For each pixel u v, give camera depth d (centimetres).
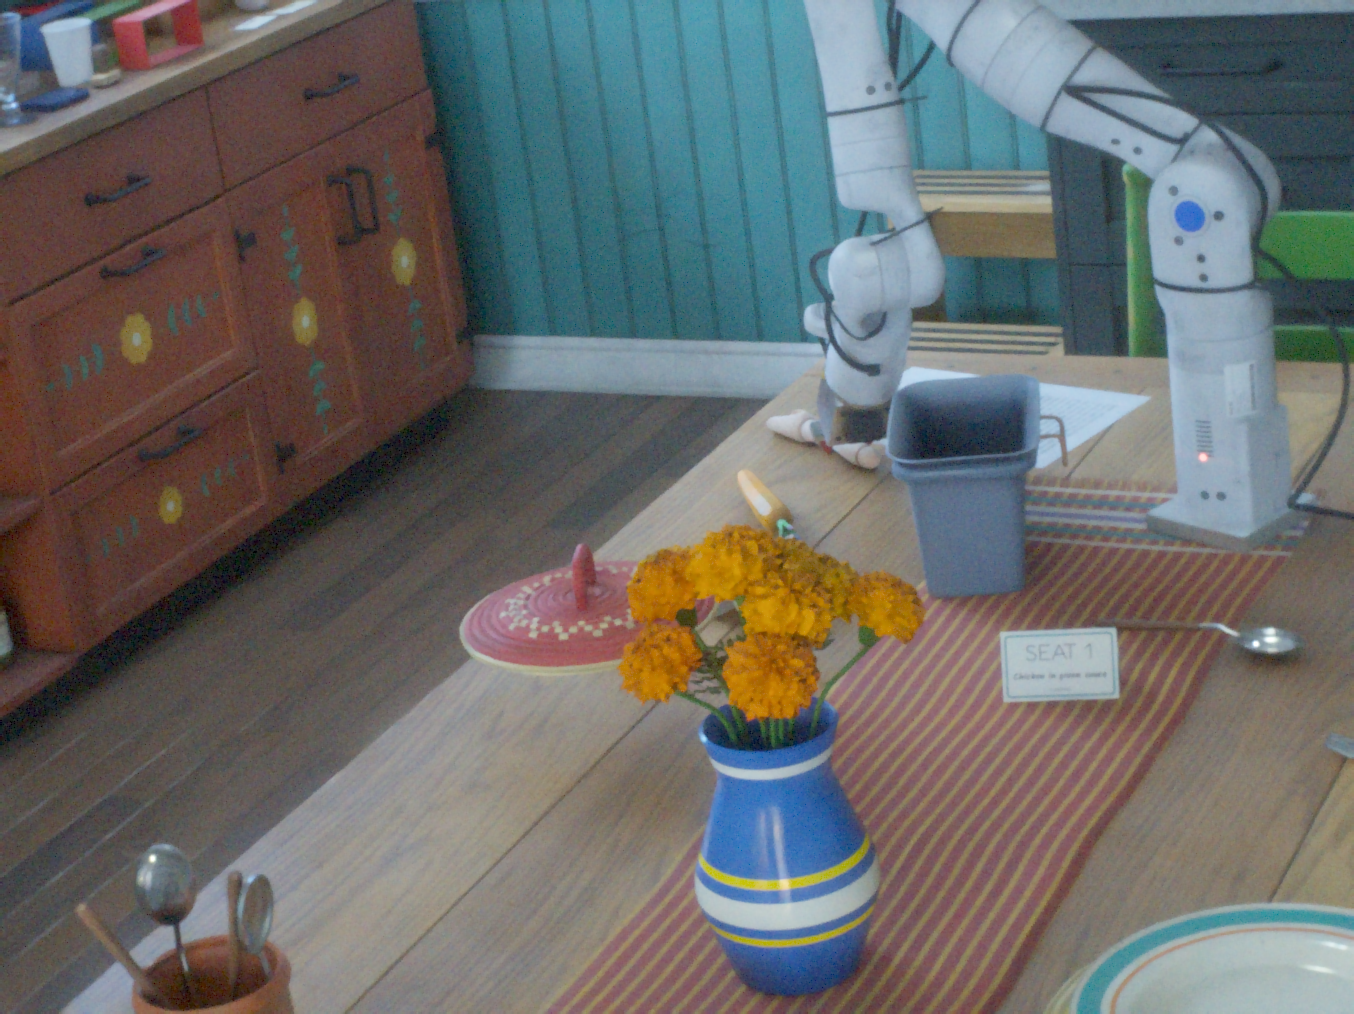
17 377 423.3
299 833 226.2
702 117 522.1
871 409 277.5
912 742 226.5
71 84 451.7
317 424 495.9
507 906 210.6
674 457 514.8
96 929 180.6
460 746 237.2
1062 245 431.3
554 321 553.4
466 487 514.4
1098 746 221.5
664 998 195.1
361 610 466.7
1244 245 244.4
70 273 434.7
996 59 251.5
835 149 259.5
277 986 181.3
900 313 266.7
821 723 192.2
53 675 434.6
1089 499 269.0
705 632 252.5
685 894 208.2
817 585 180.8
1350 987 183.6
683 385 545.4
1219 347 248.7
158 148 450.4
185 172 457.0
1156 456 277.7
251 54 468.3
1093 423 288.4
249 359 475.3
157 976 185.7
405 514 505.6
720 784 190.7
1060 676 229.9
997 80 252.4
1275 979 185.7
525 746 235.6
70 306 433.6
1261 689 227.6
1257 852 203.5
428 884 215.4
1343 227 309.2
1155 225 247.9
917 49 498.2
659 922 204.9
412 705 429.1
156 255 444.5
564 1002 196.3
